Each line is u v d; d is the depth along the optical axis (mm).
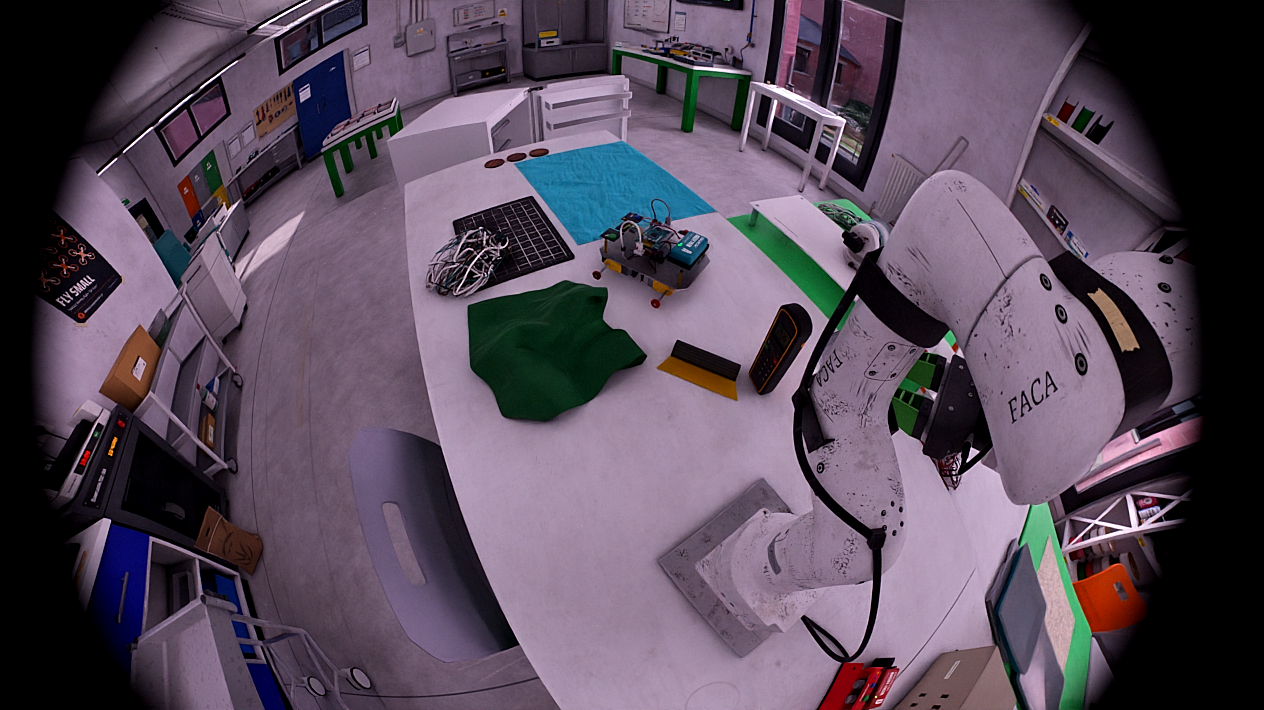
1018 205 891
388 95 3958
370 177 2724
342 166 3105
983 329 85
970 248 87
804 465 225
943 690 142
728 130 3260
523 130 1698
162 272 578
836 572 207
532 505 480
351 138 2189
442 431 535
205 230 1498
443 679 786
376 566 366
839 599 389
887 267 155
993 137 811
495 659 872
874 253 171
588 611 400
